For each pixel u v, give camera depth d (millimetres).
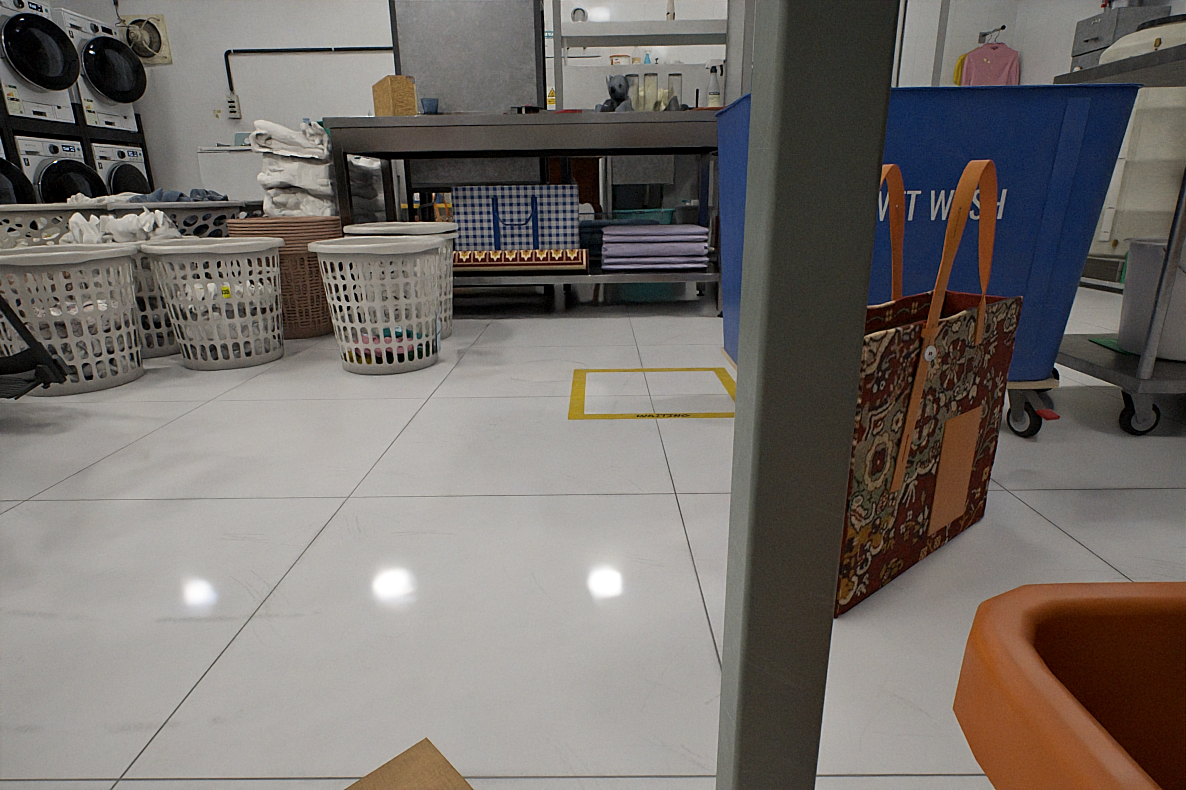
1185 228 1288
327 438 1523
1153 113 3572
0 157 4269
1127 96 1219
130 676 773
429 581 953
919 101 1223
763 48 236
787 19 214
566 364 2143
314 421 1639
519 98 3300
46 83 4689
